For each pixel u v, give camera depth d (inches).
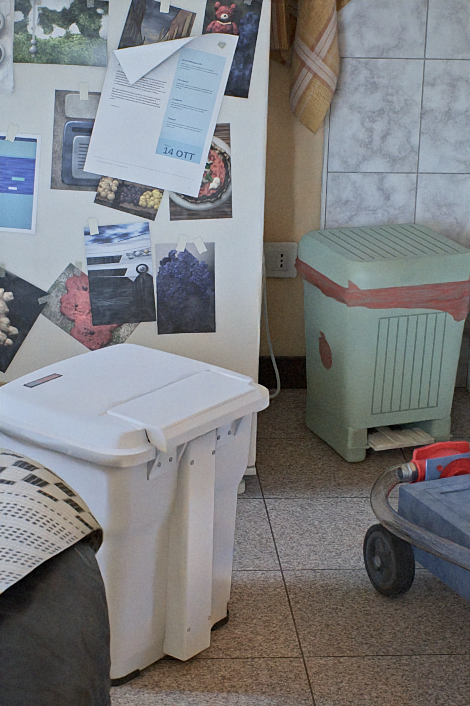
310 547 122.19
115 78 118.88
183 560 102.97
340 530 125.06
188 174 121.36
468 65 145.19
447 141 147.19
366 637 109.73
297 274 150.26
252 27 118.71
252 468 129.60
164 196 122.14
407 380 136.05
